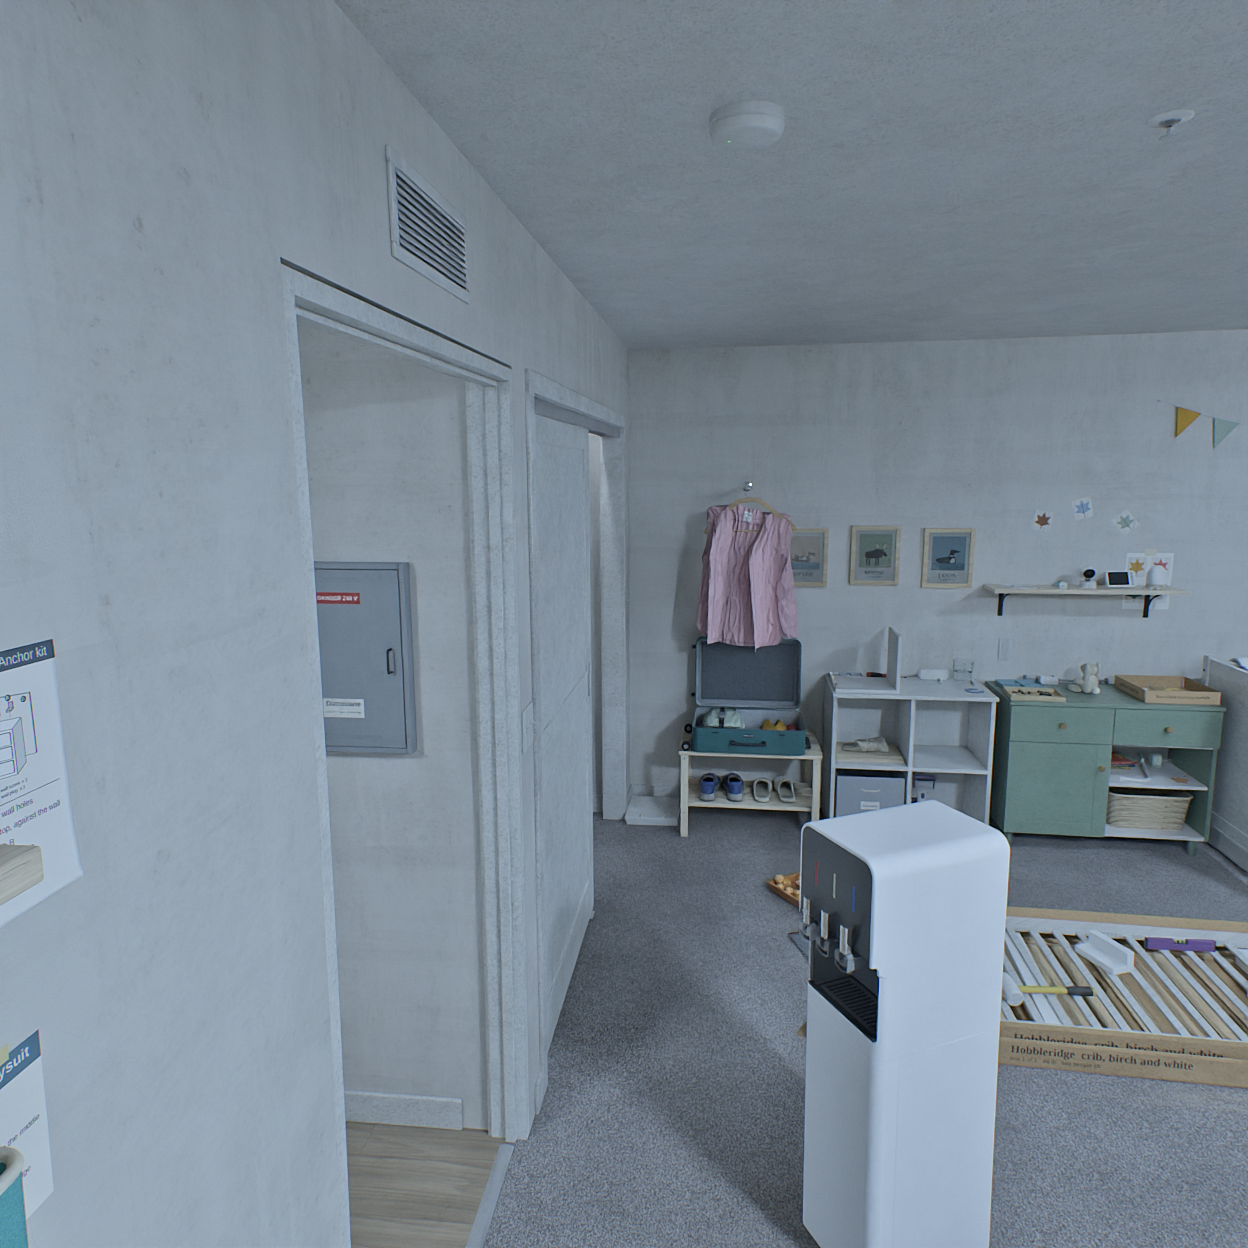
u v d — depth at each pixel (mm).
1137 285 3083
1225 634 4386
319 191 1141
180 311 859
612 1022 2947
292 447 1075
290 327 1068
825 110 1537
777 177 1879
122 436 780
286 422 1060
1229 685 4102
